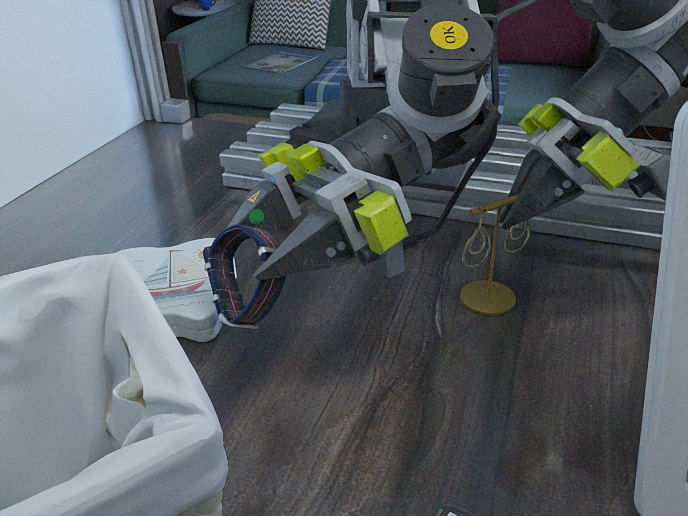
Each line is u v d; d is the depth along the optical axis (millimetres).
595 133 429
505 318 505
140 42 839
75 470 354
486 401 431
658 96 423
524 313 510
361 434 409
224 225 641
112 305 311
